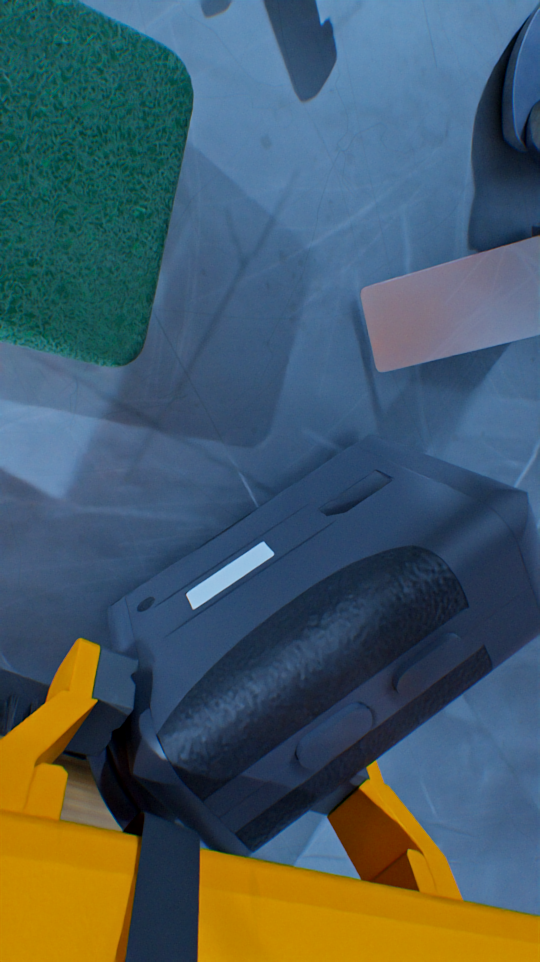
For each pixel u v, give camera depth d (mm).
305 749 111
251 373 162
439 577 113
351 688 112
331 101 145
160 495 164
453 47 152
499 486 121
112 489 159
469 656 122
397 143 155
